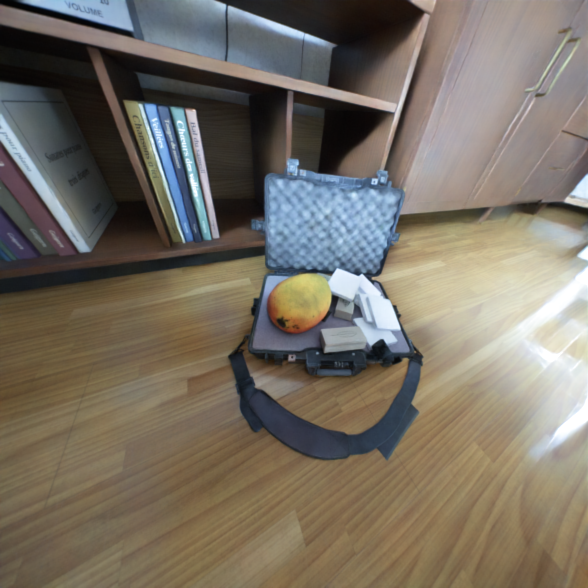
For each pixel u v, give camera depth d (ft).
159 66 1.358
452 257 2.991
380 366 1.446
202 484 0.890
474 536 0.866
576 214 6.659
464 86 1.979
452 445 1.118
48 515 0.778
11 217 1.350
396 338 1.473
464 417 1.242
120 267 1.802
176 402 1.123
